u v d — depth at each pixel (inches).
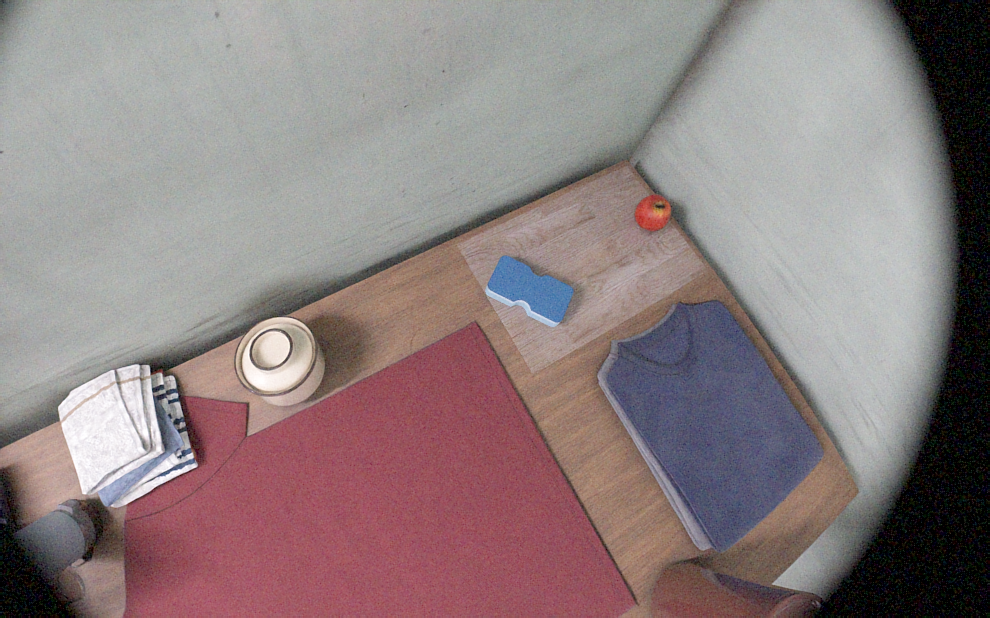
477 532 25.14
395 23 15.83
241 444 26.49
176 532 24.10
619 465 27.15
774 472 26.06
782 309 31.23
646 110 32.98
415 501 25.70
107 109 12.88
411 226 30.22
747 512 24.82
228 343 29.17
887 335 23.96
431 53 17.95
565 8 19.36
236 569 23.55
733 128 29.23
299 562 23.96
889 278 22.82
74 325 20.66
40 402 24.85
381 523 25.10
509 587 23.95
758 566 24.64
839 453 30.18
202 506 24.83
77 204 15.12
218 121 15.54
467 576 24.12
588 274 32.49
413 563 24.29
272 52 14.34
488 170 28.84
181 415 26.38
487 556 24.61
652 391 27.93
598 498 26.30
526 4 18.08
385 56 16.91
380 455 26.67
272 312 30.88
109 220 16.58
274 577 23.53
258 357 24.98
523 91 23.33
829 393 29.60
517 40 19.75
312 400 27.97
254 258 24.10
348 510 25.30
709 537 24.57
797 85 23.89
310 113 17.46
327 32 14.76
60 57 10.79
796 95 24.21
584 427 28.05
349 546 24.49
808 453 26.22
